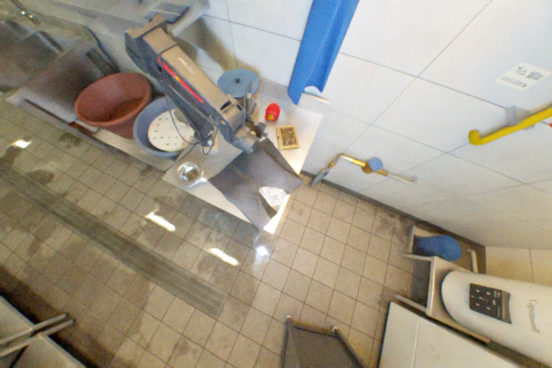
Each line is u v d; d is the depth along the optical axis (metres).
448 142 0.664
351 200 1.503
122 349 1.071
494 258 1.191
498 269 1.144
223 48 0.730
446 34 0.406
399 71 0.527
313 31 0.428
